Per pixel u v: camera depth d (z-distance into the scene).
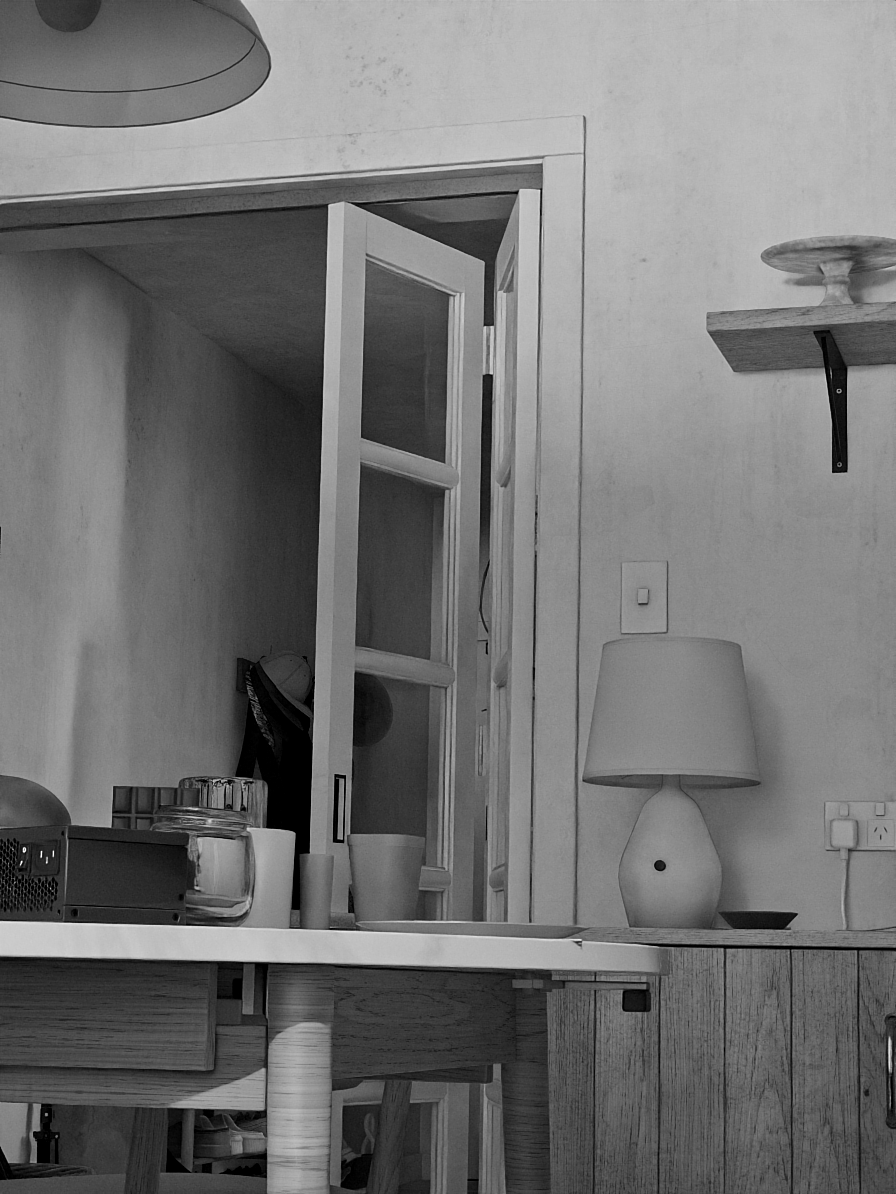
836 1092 3.182
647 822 3.514
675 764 3.436
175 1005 1.671
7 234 4.452
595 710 3.555
